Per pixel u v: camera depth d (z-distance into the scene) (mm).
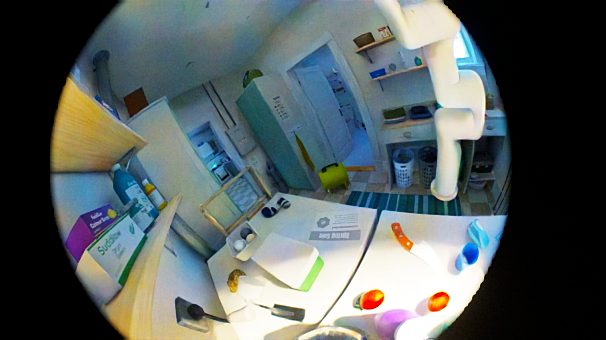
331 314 210
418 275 157
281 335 193
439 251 155
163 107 723
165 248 457
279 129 1960
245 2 674
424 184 1084
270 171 2589
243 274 447
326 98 2340
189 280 414
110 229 93
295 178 2506
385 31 618
